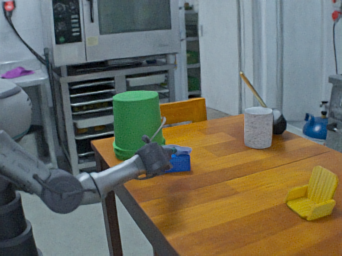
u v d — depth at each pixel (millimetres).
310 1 3692
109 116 2674
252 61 3952
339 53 2905
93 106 2718
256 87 4059
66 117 2545
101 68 2684
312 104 4040
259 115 1201
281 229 767
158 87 2939
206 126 1511
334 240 704
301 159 1129
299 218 802
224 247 723
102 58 2502
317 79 3951
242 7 3901
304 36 3811
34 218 2316
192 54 5107
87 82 2732
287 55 3881
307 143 1259
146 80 2726
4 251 863
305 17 3748
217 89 4612
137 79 2692
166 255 828
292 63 3906
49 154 2929
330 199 800
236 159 1163
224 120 1580
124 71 2628
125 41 2536
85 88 2841
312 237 725
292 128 3855
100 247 2002
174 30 2660
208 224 811
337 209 821
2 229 855
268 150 1220
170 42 2673
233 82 4288
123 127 1166
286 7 3723
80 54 2432
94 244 2031
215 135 1397
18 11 2876
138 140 1167
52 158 2733
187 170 1092
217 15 4295
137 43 2575
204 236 766
